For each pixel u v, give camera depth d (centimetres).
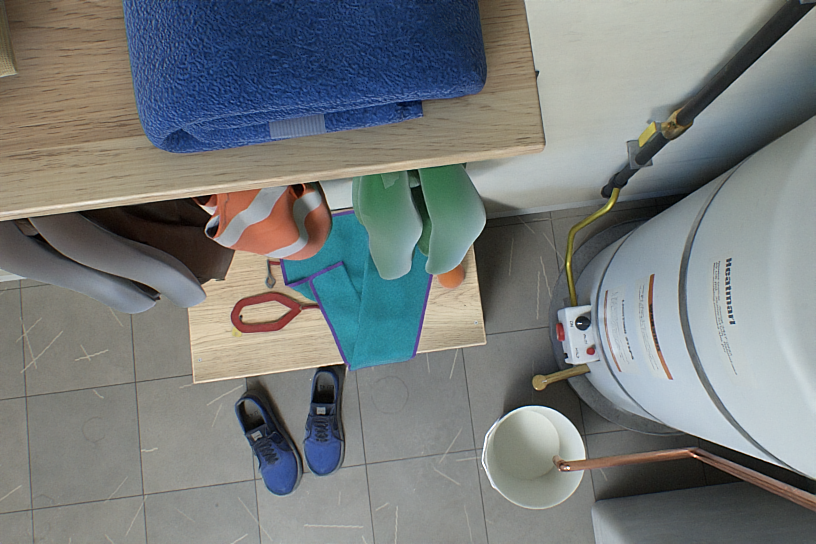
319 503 217.9
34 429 221.2
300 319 179.7
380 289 180.0
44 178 53.9
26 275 97.5
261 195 100.7
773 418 91.9
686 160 182.0
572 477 199.6
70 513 217.8
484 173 166.7
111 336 225.0
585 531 216.5
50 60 55.2
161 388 222.7
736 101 136.5
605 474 218.8
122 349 224.4
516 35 55.3
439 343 178.8
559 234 228.8
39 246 93.7
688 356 113.0
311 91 49.7
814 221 81.1
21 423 221.4
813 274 80.3
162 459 219.8
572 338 182.3
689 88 124.9
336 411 218.5
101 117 54.6
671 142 161.3
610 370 173.9
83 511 217.8
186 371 223.4
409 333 179.0
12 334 225.2
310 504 217.9
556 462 178.7
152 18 50.7
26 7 55.8
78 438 220.8
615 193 173.9
